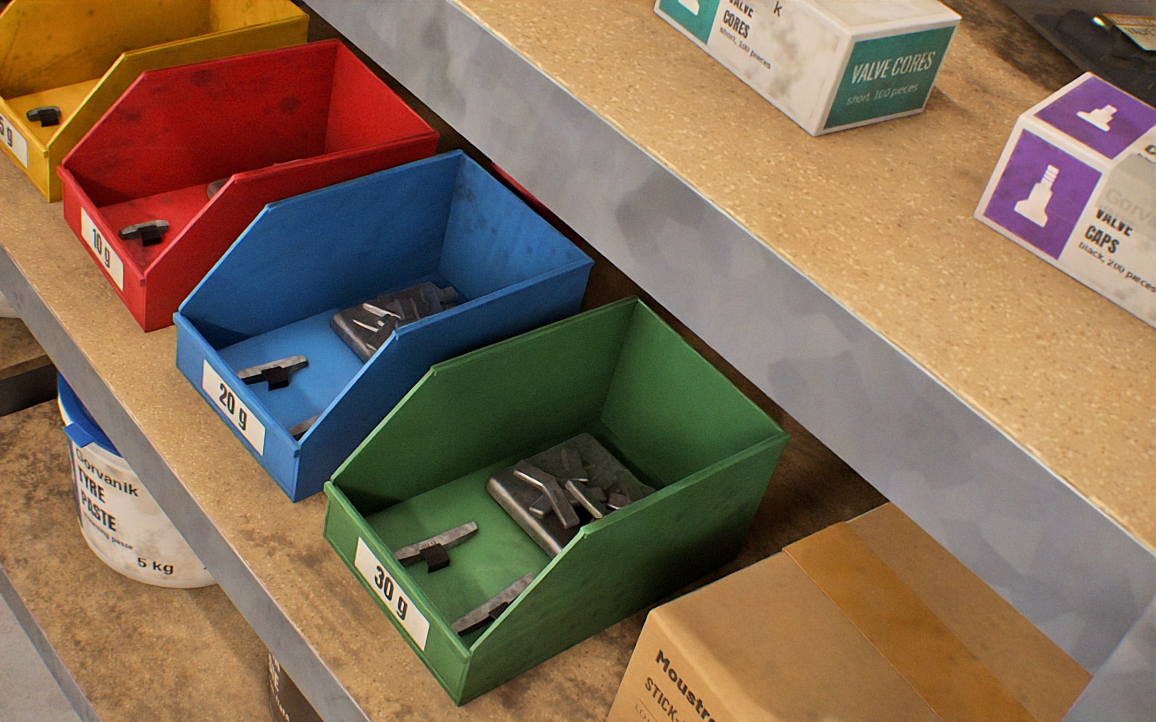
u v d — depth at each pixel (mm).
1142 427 378
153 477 850
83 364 886
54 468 1321
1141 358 405
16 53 1052
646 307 863
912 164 466
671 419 874
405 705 731
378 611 775
